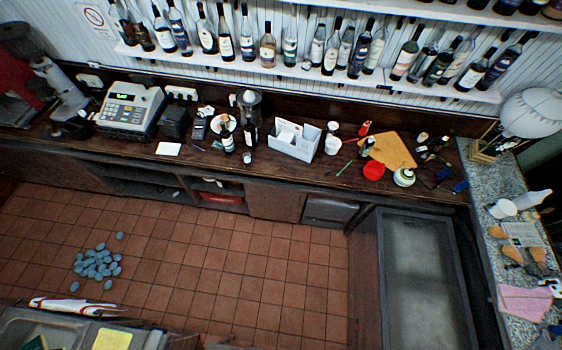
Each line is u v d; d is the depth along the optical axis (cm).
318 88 165.8
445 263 159.9
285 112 187.3
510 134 149.9
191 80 173.3
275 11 127.5
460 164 172.0
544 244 144.3
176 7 133.4
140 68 173.9
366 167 157.3
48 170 217.2
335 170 165.7
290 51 132.9
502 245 143.1
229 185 217.4
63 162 196.9
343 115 181.0
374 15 122.2
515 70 135.7
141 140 167.6
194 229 247.3
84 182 230.0
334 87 163.1
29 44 142.5
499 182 165.0
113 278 221.9
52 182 243.9
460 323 141.4
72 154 182.6
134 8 137.3
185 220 251.7
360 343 167.9
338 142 170.9
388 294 147.7
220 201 244.0
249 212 242.6
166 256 233.2
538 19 100.6
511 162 173.9
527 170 206.7
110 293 215.8
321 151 173.3
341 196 174.7
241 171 165.0
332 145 175.3
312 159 169.5
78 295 214.1
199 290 219.5
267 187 180.6
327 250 241.6
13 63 155.1
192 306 213.0
